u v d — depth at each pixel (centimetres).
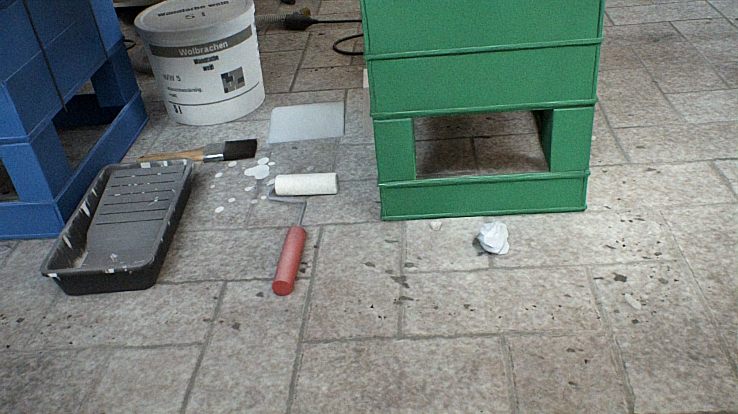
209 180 118.6
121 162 127.2
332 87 145.8
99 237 103.9
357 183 113.1
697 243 92.0
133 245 103.3
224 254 100.5
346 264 95.8
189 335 87.0
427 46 87.4
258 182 116.5
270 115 137.5
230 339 85.7
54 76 106.2
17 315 93.6
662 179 105.3
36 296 96.7
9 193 121.7
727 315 80.7
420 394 75.6
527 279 89.5
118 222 105.1
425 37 86.8
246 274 96.1
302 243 97.8
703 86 129.3
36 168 101.2
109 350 86.2
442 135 123.7
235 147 124.1
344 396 76.4
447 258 94.7
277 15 178.8
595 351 78.2
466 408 73.4
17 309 94.7
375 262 95.5
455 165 114.7
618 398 72.5
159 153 125.6
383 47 87.8
